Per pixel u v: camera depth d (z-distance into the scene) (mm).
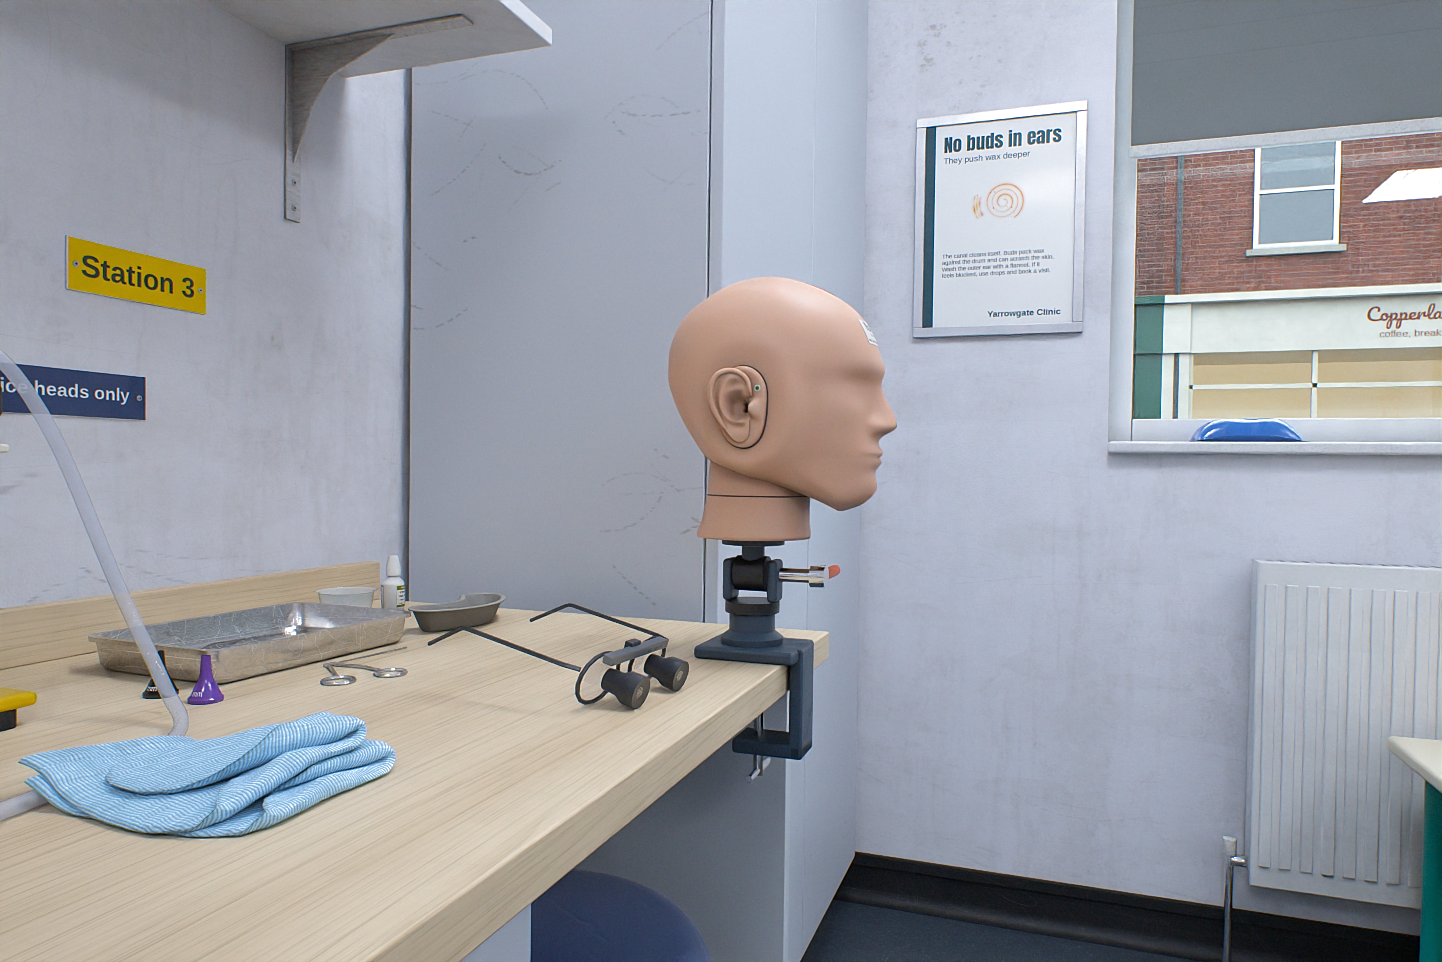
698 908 1055
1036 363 1905
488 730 625
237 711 664
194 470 994
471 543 1270
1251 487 1780
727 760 1040
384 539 1279
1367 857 1652
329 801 490
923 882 1995
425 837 444
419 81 1286
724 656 859
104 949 339
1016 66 1909
